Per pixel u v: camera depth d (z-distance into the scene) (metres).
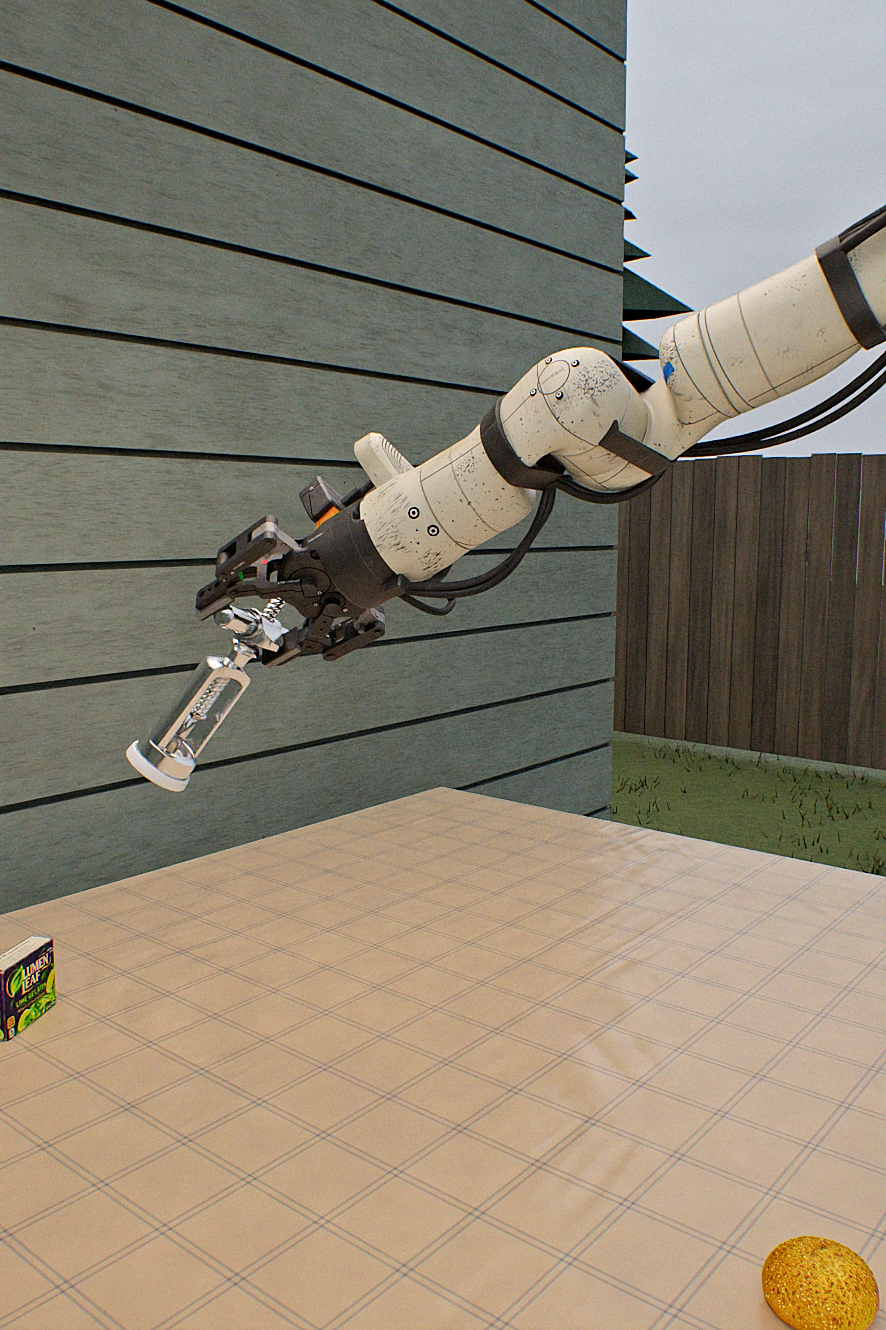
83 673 1.593
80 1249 0.722
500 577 0.739
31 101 1.446
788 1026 1.055
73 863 1.607
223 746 1.812
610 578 2.734
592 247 2.543
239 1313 0.664
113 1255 0.717
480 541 0.757
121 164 1.563
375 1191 0.792
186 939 1.273
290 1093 0.930
